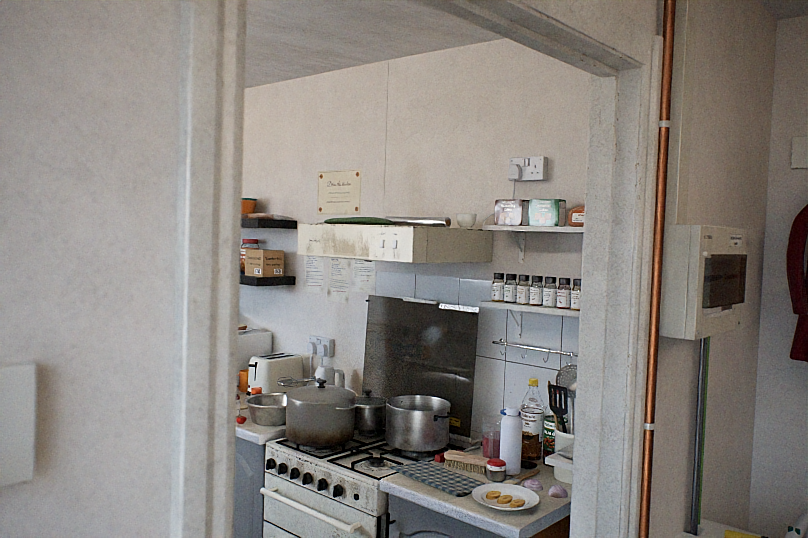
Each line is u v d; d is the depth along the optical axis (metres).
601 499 1.385
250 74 3.384
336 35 2.668
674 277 1.404
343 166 3.211
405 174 2.955
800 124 1.958
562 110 2.456
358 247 2.480
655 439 1.480
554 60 2.476
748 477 2.031
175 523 0.622
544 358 2.511
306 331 3.396
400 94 2.970
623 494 1.360
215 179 0.627
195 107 0.605
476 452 2.525
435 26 2.495
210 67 0.615
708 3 1.575
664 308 1.418
